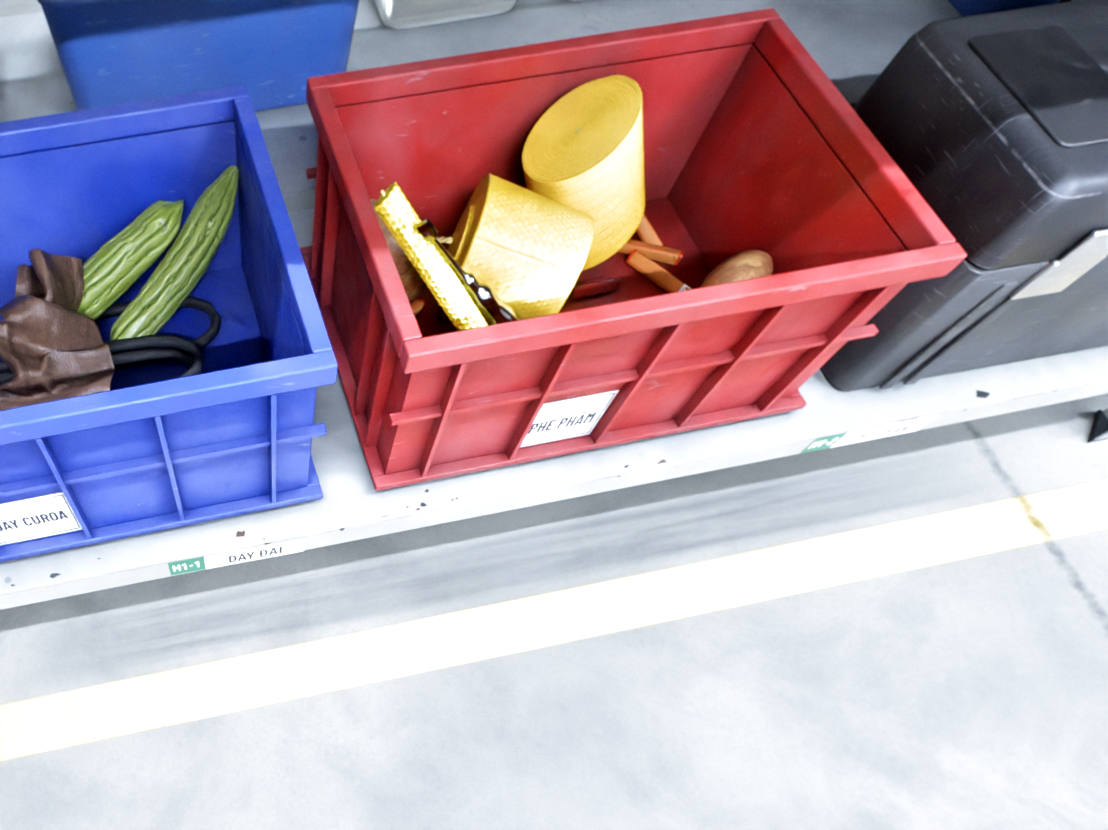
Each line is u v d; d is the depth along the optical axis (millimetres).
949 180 462
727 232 584
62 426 398
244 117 478
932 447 703
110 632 638
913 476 691
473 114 531
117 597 651
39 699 616
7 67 739
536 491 551
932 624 634
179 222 530
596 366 467
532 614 641
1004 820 572
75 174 511
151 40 625
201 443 456
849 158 474
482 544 668
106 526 522
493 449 537
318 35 652
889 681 615
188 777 591
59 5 582
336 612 644
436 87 507
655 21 757
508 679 619
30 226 540
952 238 432
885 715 605
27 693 618
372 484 550
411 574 657
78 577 524
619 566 658
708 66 536
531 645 630
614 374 477
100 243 566
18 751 600
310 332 410
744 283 420
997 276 465
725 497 684
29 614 646
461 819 576
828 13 760
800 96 499
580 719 606
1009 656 623
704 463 568
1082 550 660
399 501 544
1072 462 695
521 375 459
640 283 605
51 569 526
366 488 549
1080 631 631
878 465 696
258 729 605
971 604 641
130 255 527
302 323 415
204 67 656
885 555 660
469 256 503
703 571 655
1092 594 644
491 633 635
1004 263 453
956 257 427
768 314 448
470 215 509
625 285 605
